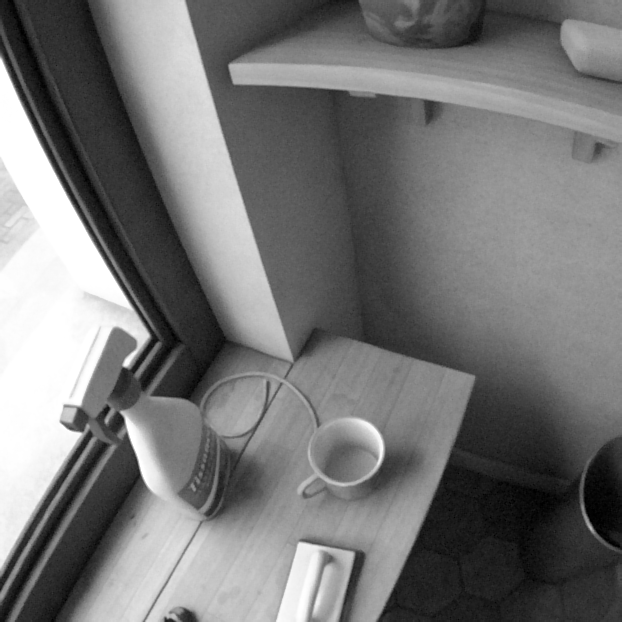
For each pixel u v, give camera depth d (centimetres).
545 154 45.3
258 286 52.0
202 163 40.4
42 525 42.2
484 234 58.0
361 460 52.1
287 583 43.4
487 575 94.2
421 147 52.5
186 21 28.8
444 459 51.0
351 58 29.3
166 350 57.1
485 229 57.3
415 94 27.9
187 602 43.6
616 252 49.4
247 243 46.8
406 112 47.0
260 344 62.7
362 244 69.9
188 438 43.6
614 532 59.8
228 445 55.7
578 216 48.9
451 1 25.8
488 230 57.2
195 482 44.1
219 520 49.8
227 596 43.9
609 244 49.2
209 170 40.8
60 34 28.8
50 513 43.2
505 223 55.1
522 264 58.6
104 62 34.1
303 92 45.9
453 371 57.9
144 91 36.1
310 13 38.5
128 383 35.4
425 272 68.4
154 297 51.7
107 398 34.8
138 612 42.9
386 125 52.3
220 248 49.6
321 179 55.4
